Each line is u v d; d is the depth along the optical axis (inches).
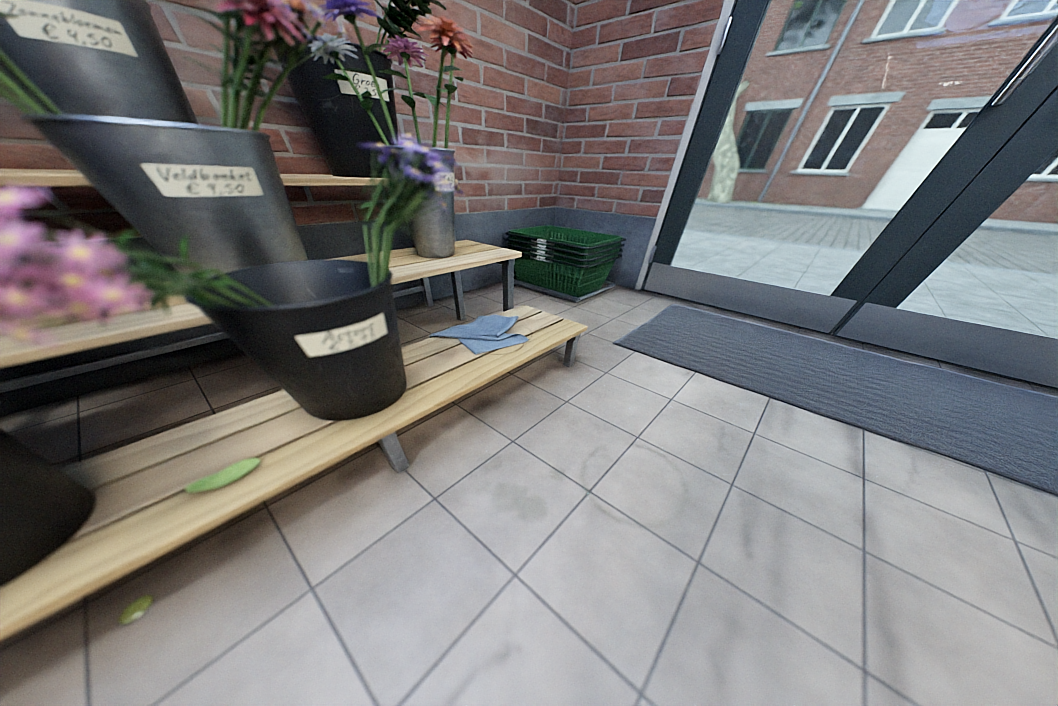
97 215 26.46
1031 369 38.20
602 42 47.79
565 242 51.07
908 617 17.46
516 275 64.21
